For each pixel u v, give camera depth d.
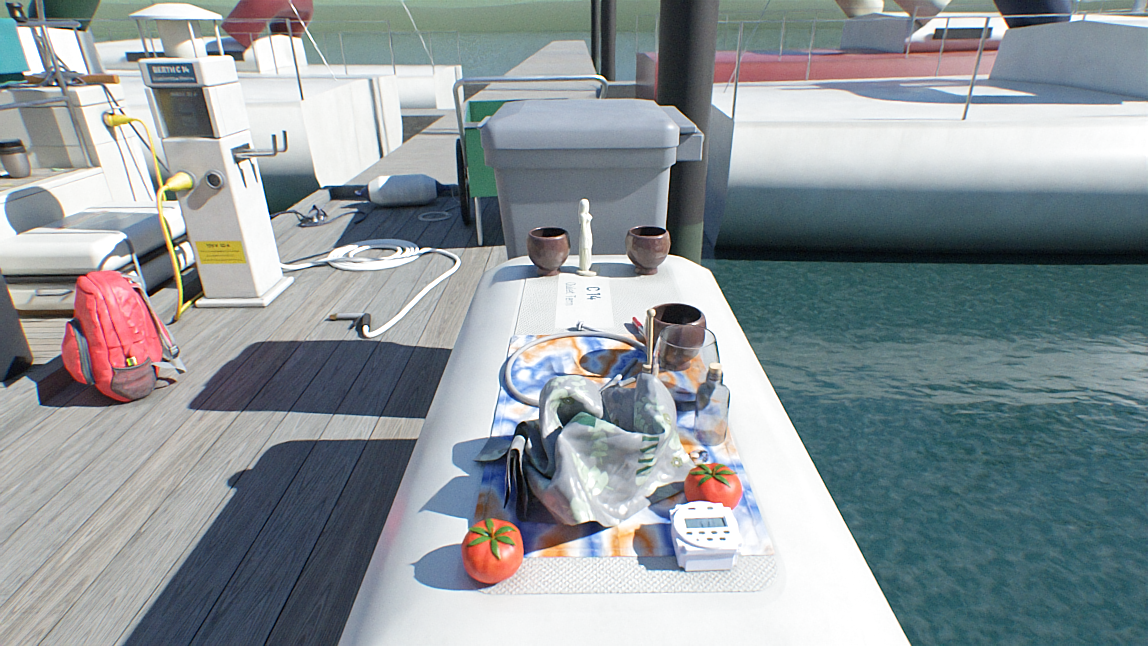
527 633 0.534
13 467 1.733
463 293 2.823
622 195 1.562
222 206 2.542
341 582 1.362
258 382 2.133
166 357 2.301
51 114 3.097
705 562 0.582
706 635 0.531
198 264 2.647
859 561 0.658
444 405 0.908
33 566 1.413
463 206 3.541
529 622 0.542
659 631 0.534
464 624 0.542
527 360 0.957
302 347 2.362
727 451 0.749
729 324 1.140
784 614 0.547
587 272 1.276
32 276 2.539
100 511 1.571
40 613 1.300
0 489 1.651
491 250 3.364
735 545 0.576
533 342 0.995
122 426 1.905
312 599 1.323
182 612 1.297
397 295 2.809
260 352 2.329
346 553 1.437
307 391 2.077
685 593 0.566
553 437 0.675
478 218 3.328
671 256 1.404
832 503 0.746
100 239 2.540
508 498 0.643
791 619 0.543
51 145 3.160
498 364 0.953
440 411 0.900
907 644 0.577
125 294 1.934
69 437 1.858
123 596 1.336
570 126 1.481
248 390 2.086
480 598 0.563
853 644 0.527
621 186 1.552
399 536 0.674
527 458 0.699
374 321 2.564
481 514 0.657
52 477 1.693
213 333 2.478
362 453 1.772
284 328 2.513
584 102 1.739
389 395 2.049
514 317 1.104
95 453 1.786
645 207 1.577
